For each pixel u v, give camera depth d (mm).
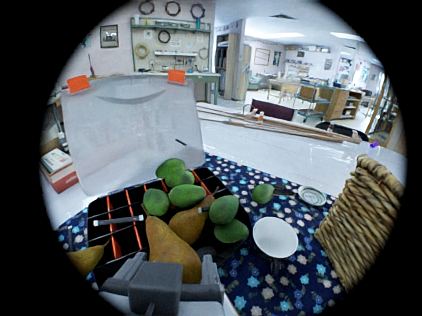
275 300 285
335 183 630
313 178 648
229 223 356
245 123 1086
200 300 107
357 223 288
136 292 83
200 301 107
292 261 356
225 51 4855
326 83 3498
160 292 86
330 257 348
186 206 368
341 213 327
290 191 564
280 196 545
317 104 4350
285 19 3489
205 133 959
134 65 2896
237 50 4540
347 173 700
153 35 2776
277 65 8133
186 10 2797
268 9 3021
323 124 1262
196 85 3686
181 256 192
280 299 286
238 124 1096
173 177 411
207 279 149
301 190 557
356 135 927
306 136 1027
